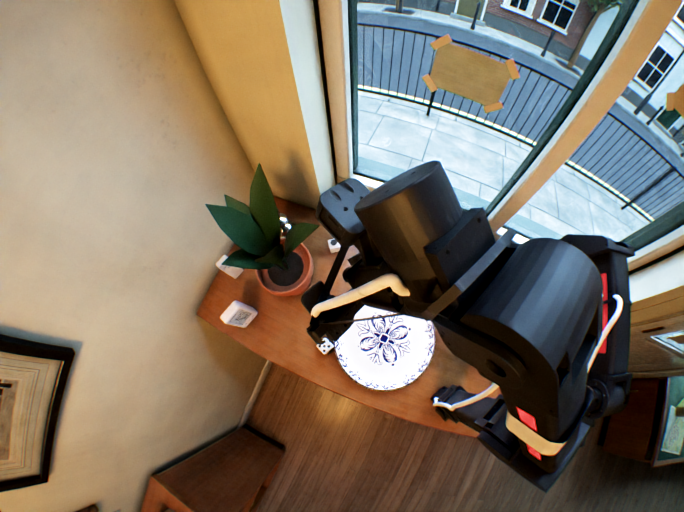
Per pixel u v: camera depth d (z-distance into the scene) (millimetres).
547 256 88
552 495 870
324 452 1222
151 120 320
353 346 591
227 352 901
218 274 693
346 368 558
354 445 1240
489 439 197
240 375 1084
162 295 496
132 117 280
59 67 119
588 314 70
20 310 150
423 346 581
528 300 79
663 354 496
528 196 477
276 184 734
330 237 733
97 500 225
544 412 87
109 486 285
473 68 323
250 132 533
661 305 328
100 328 324
